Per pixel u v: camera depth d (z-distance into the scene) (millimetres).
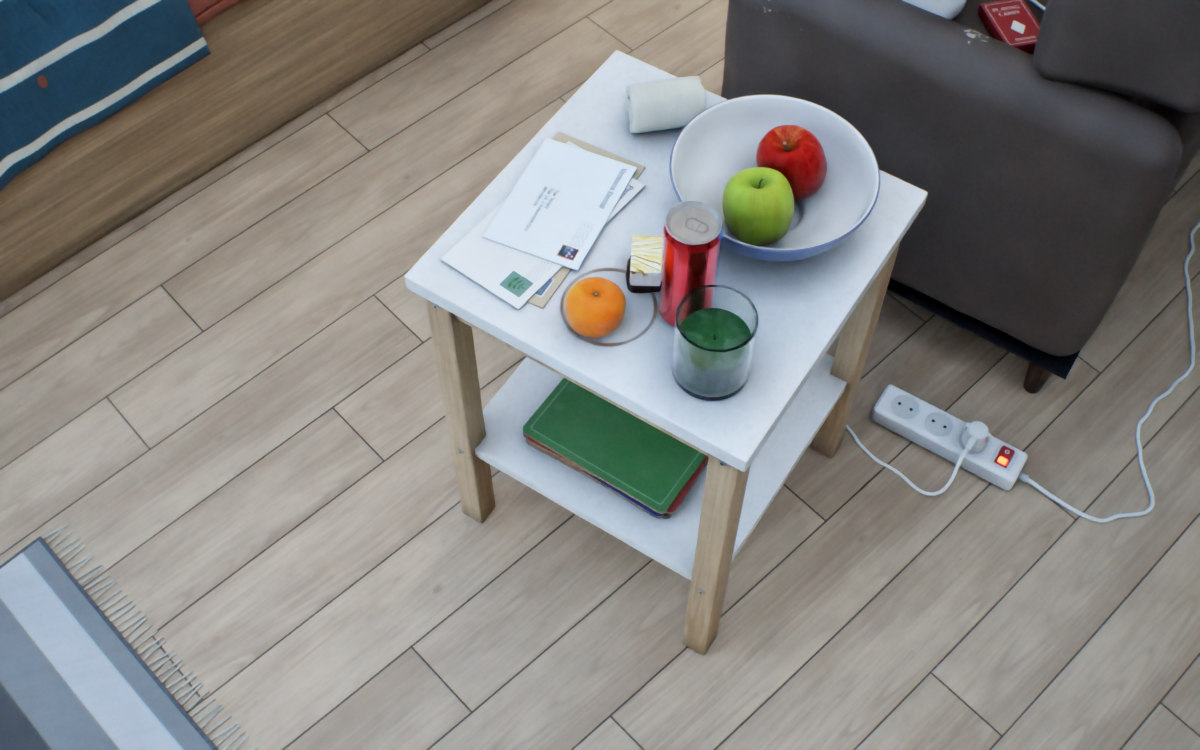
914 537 1868
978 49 1587
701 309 1336
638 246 1407
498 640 1777
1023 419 1978
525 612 1801
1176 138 1537
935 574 1836
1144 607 1807
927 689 1742
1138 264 2147
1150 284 2124
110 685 1726
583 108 1568
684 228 1284
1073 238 1675
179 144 2147
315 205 2199
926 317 2082
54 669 1736
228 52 2097
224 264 2128
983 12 1825
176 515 1876
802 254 1361
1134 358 2042
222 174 2236
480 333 2057
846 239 1461
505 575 1831
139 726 1695
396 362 2026
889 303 2096
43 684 1724
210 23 2032
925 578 1832
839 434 1889
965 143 1665
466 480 1784
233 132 2219
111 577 1820
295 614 1794
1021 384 2013
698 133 1462
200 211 2190
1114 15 1442
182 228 2170
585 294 1355
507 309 1403
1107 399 1999
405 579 1826
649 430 1703
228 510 1881
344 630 1782
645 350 1376
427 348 2040
